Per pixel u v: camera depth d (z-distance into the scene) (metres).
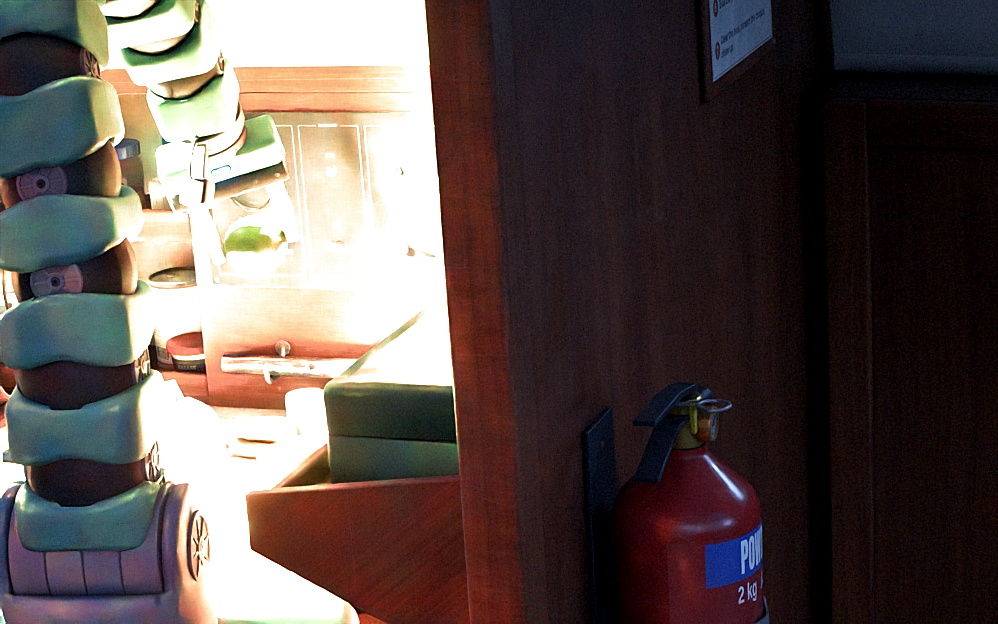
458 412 1.589
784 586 2.380
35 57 1.725
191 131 2.165
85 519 1.808
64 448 1.792
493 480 1.598
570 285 1.693
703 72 1.956
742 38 2.050
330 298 2.691
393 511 1.753
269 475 2.366
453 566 1.752
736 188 2.094
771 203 2.215
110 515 1.803
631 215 1.813
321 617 1.933
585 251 1.718
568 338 1.698
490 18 1.475
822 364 2.464
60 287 1.761
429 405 1.761
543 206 1.627
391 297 2.662
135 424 1.787
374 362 1.833
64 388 1.782
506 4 1.497
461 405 1.585
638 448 1.877
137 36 2.050
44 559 1.830
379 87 2.567
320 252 2.670
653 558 1.732
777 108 2.212
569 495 1.728
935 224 2.281
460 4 1.475
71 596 1.833
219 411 2.786
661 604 1.744
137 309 1.791
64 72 1.730
